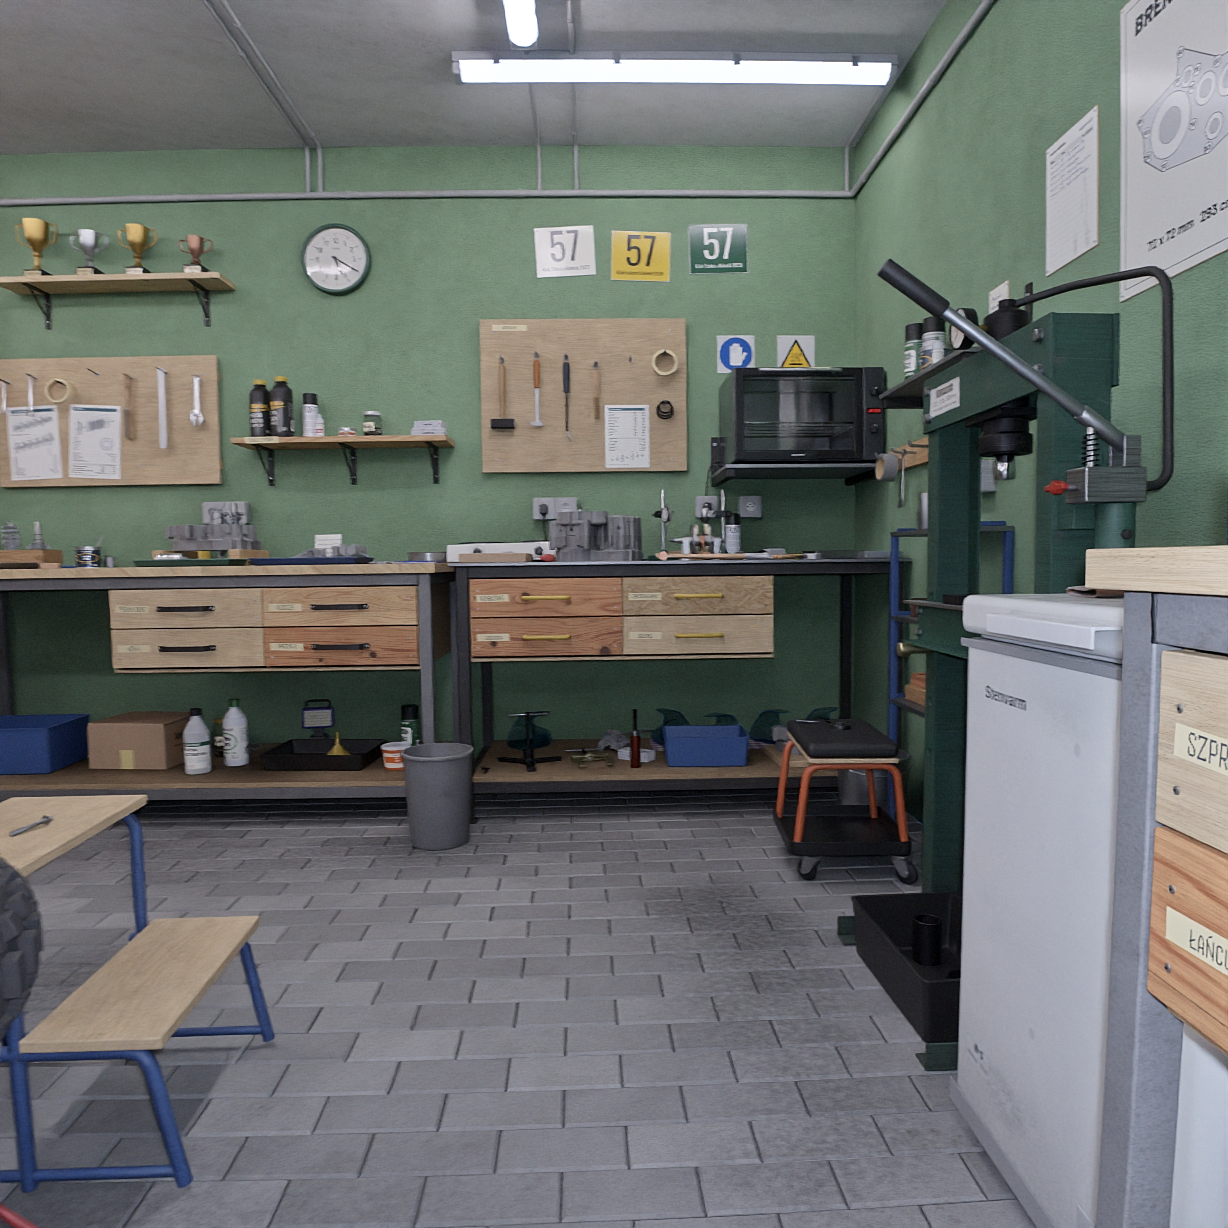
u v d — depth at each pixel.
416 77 2.917
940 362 2.215
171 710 3.537
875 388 3.102
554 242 3.446
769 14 2.594
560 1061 1.514
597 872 2.454
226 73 2.859
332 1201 1.171
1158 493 1.623
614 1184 1.204
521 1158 1.261
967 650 1.724
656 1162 1.249
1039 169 2.028
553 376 3.456
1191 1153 0.776
